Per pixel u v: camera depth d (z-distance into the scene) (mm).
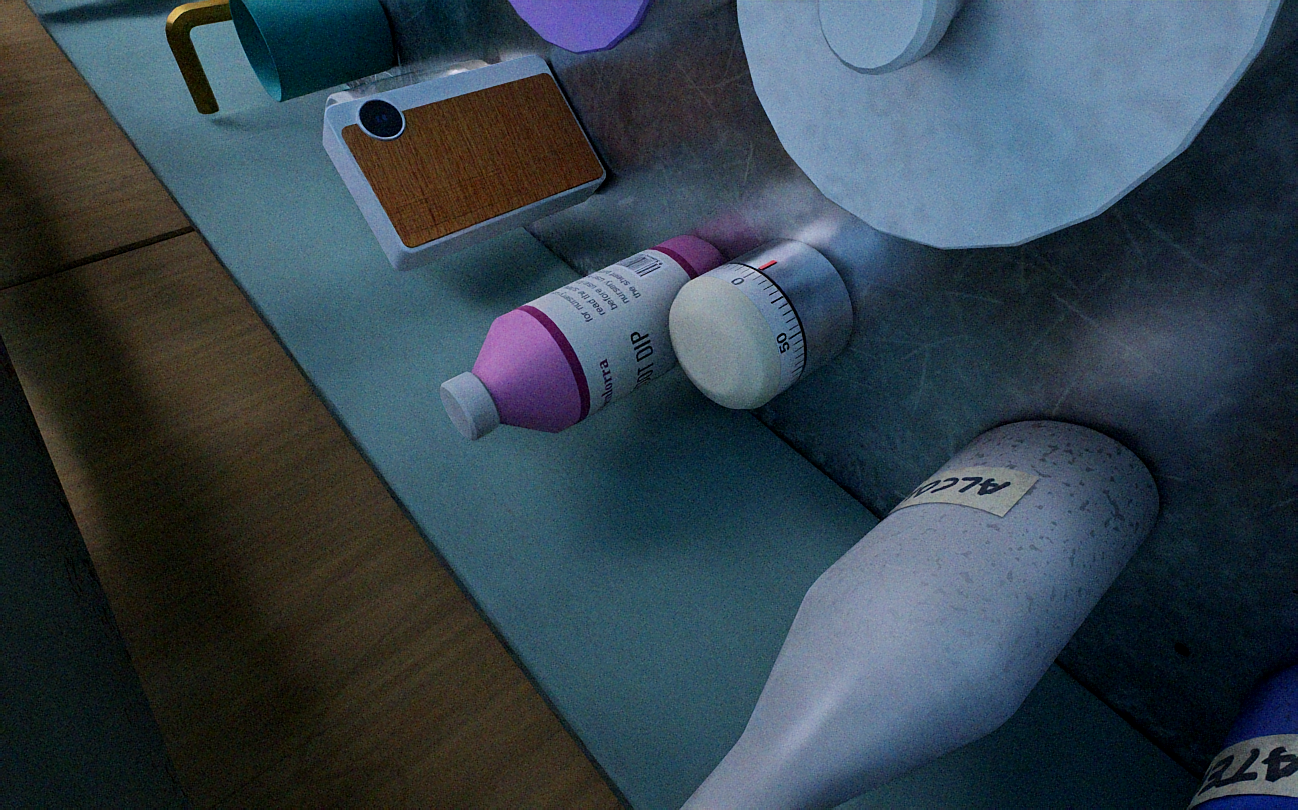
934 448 305
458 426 310
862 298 297
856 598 207
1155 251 204
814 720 187
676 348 311
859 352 313
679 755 271
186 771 310
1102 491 221
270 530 393
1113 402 234
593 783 318
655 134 348
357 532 396
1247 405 204
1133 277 212
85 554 323
